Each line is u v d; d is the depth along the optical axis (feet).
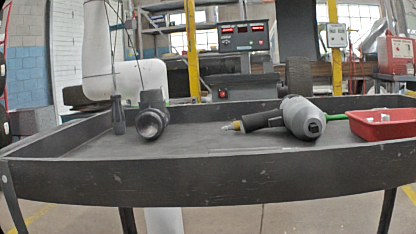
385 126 1.540
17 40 14.286
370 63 11.034
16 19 13.816
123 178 1.133
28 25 15.169
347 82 16.317
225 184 1.111
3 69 10.736
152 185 1.130
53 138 1.762
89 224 6.489
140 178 1.128
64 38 18.852
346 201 6.747
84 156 1.797
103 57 3.353
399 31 25.138
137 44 30.772
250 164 1.093
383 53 9.577
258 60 17.123
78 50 20.607
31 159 1.156
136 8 28.946
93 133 2.375
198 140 2.043
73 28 19.820
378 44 10.015
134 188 1.137
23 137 15.145
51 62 17.468
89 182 1.147
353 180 1.080
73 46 19.961
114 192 1.146
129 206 1.157
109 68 3.392
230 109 2.689
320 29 20.411
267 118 2.088
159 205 1.142
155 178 1.124
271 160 1.086
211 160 1.099
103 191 1.149
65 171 1.147
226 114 2.699
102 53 3.345
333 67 10.725
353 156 1.065
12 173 1.175
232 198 1.119
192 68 11.792
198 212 7.027
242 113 2.689
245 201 1.118
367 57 11.400
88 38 3.317
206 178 1.112
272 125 2.005
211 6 12.703
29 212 6.854
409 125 1.529
